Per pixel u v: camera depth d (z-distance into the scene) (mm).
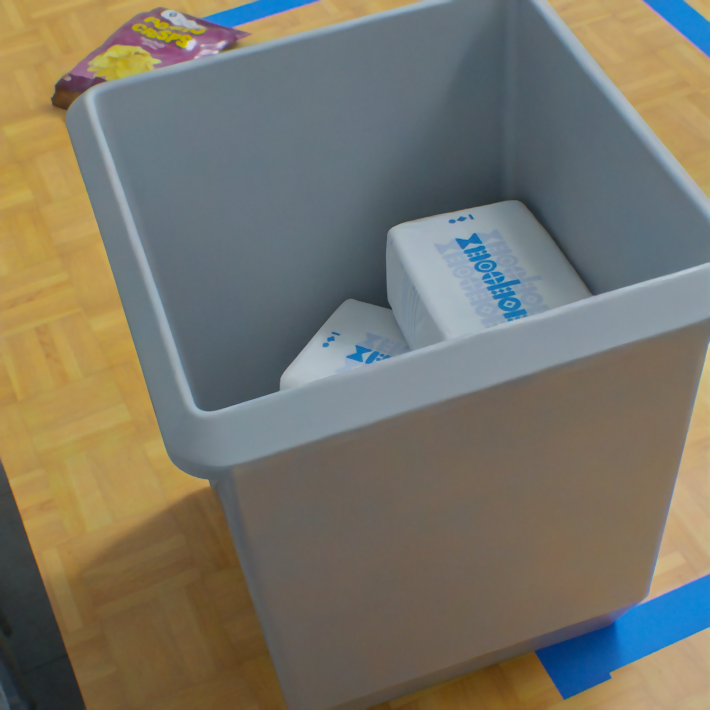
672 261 744
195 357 972
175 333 952
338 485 702
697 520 989
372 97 880
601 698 898
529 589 840
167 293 928
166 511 1034
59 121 1389
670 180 722
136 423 1098
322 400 636
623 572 862
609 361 703
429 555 777
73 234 1266
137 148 850
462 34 872
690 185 713
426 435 697
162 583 989
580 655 921
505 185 961
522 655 925
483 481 743
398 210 945
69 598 987
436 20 860
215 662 941
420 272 872
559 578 842
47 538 1026
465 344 649
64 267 1235
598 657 919
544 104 864
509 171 951
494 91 908
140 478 1059
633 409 740
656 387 732
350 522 728
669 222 736
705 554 969
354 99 877
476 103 910
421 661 858
